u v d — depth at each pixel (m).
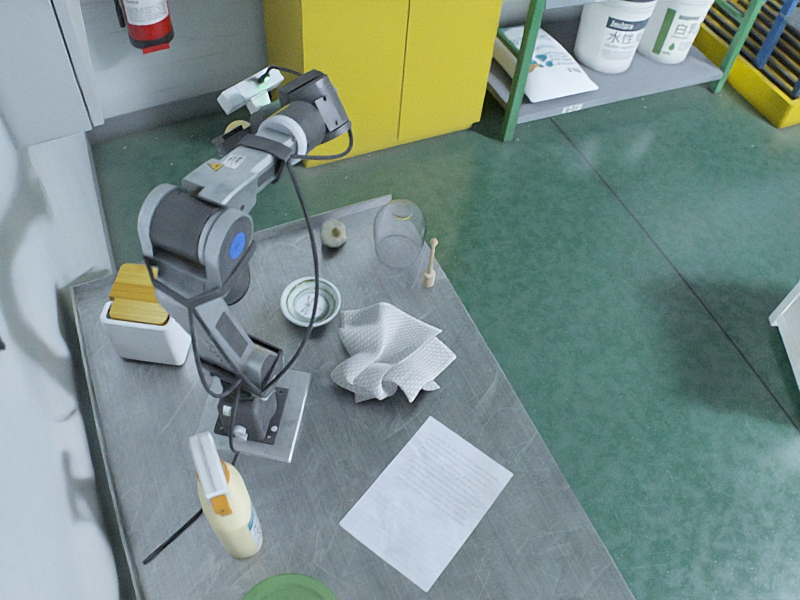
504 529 0.892
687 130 2.744
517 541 0.883
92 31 2.117
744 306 2.195
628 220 2.395
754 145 2.727
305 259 1.147
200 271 0.626
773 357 2.076
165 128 2.531
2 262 0.753
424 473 0.933
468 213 2.359
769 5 3.296
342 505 0.899
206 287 0.629
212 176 0.628
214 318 0.676
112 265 2.019
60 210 1.313
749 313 2.179
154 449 0.925
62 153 1.584
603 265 2.259
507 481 0.933
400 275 1.139
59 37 0.906
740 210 2.476
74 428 0.865
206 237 0.593
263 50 2.475
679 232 2.379
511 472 0.942
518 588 0.844
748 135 2.765
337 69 2.099
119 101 2.372
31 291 0.861
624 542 1.695
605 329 2.102
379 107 2.302
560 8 2.915
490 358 1.054
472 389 1.019
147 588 0.811
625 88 2.685
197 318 0.632
